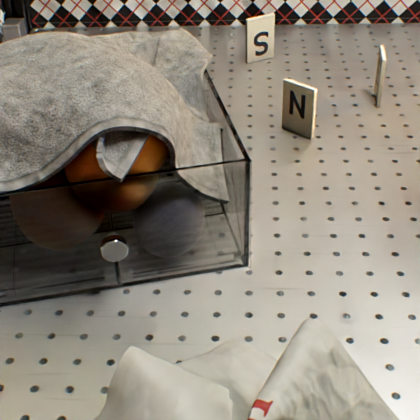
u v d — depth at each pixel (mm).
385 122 755
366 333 499
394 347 487
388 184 655
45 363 493
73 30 1012
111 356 489
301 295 534
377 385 460
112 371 478
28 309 531
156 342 499
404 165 682
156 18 1008
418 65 873
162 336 503
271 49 899
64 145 463
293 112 726
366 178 665
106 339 503
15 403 458
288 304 526
